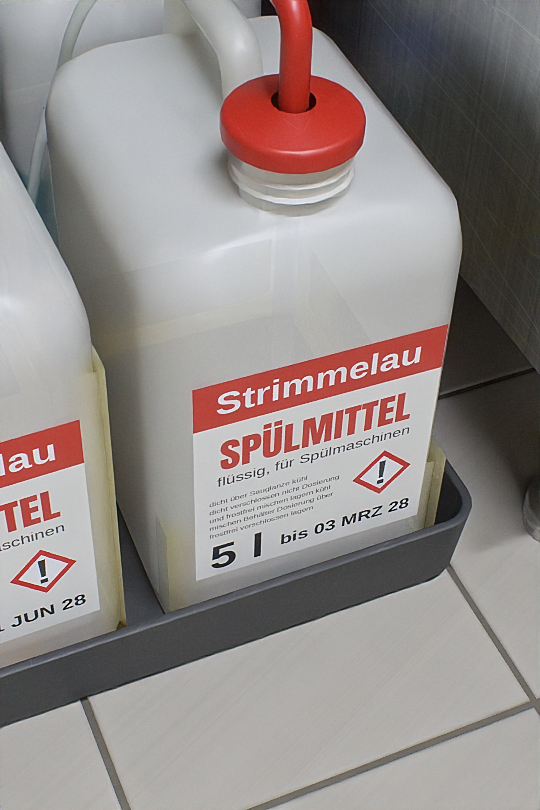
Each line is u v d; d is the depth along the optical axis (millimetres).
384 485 656
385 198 556
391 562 679
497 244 640
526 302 629
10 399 522
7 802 622
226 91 580
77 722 651
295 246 541
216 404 570
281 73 519
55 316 516
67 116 608
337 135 522
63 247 678
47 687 634
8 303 509
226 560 650
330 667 677
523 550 731
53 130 627
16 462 547
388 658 681
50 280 523
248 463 605
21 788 627
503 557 728
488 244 648
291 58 511
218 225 540
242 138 521
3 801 622
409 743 648
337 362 580
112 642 627
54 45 678
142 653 646
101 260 592
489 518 746
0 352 508
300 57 511
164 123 589
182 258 533
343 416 607
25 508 568
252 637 679
